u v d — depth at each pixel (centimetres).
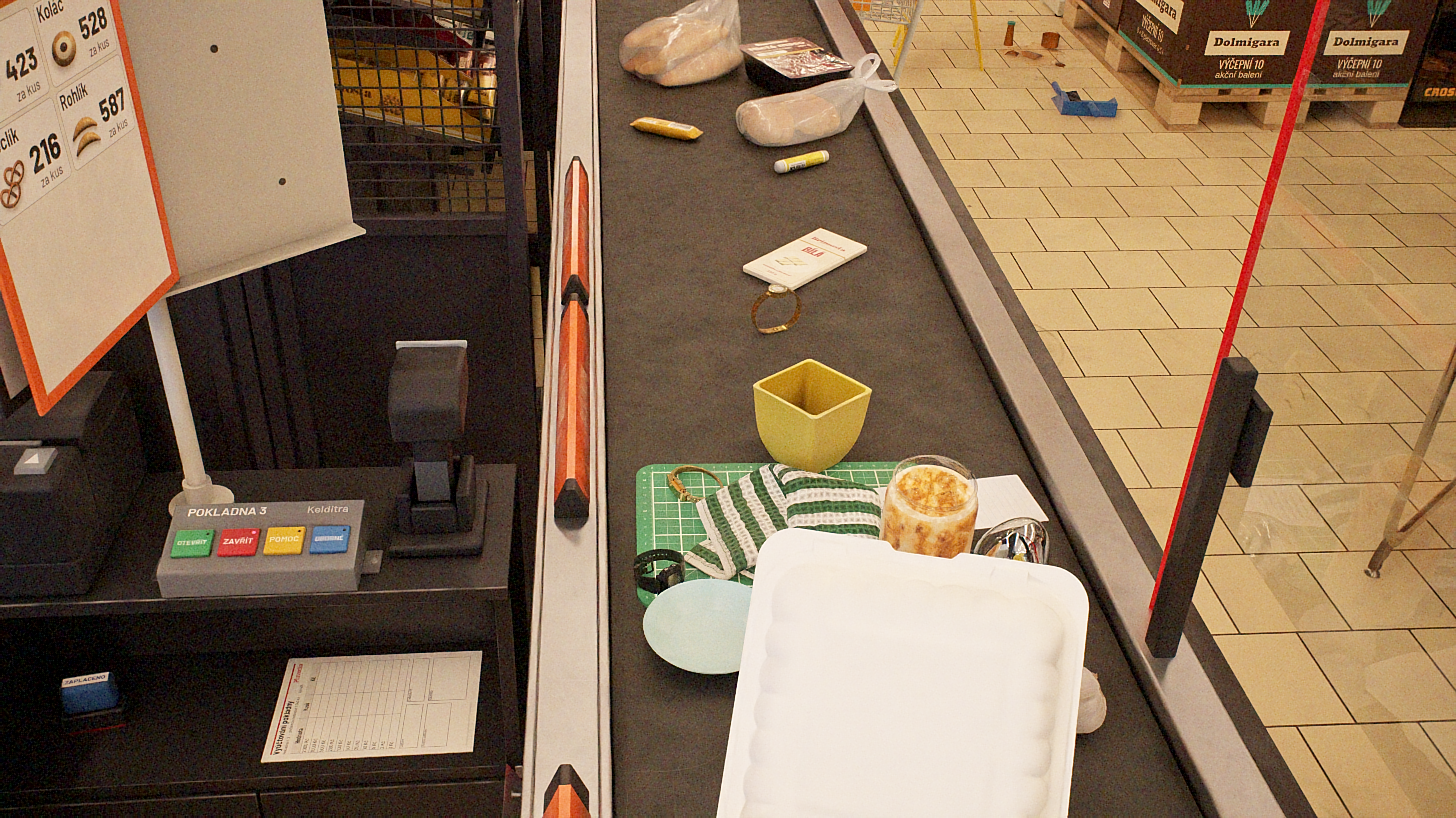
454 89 166.9
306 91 119.5
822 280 172.3
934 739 86.8
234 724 139.2
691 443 139.9
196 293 177.9
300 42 117.2
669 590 116.9
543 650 113.3
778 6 274.4
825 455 132.5
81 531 117.7
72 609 119.2
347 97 171.7
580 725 106.3
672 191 194.3
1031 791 86.1
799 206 191.5
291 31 116.2
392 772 134.7
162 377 122.3
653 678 110.7
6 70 91.0
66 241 99.5
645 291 168.0
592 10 260.7
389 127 172.5
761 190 195.8
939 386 151.2
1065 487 132.2
